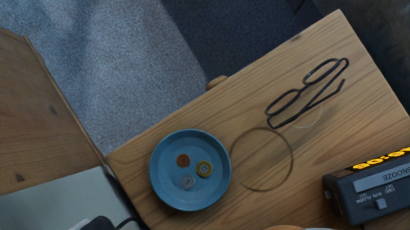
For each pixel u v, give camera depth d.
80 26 1.124
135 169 0.554
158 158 0.541
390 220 0.551
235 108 0.556
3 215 0.292
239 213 0.552
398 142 0.554
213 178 0.545
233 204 0.552
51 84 1.010
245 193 0.553
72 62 1.121
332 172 0.542
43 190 0.374
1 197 0.303
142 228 0.590
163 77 1.119
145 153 0.554
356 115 0.556
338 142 0.554
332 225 0.551
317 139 0.555
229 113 0.556
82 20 1.124
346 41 0.559
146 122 1.116
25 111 0.758
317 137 0.555
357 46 0.558
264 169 0.553
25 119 0.736
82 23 1.124
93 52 1.122
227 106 0.556
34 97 0.845
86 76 1.120
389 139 0.555
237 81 0.557
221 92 0.557
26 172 0.622
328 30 0.559
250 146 0.554
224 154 0.535
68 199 0.414
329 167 0.553
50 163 0.725
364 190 0.481
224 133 0.555
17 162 0.613
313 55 0.558
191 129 0.534
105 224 0.375
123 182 0.553
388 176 0.477
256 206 0.552
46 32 1.123
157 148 0.534
